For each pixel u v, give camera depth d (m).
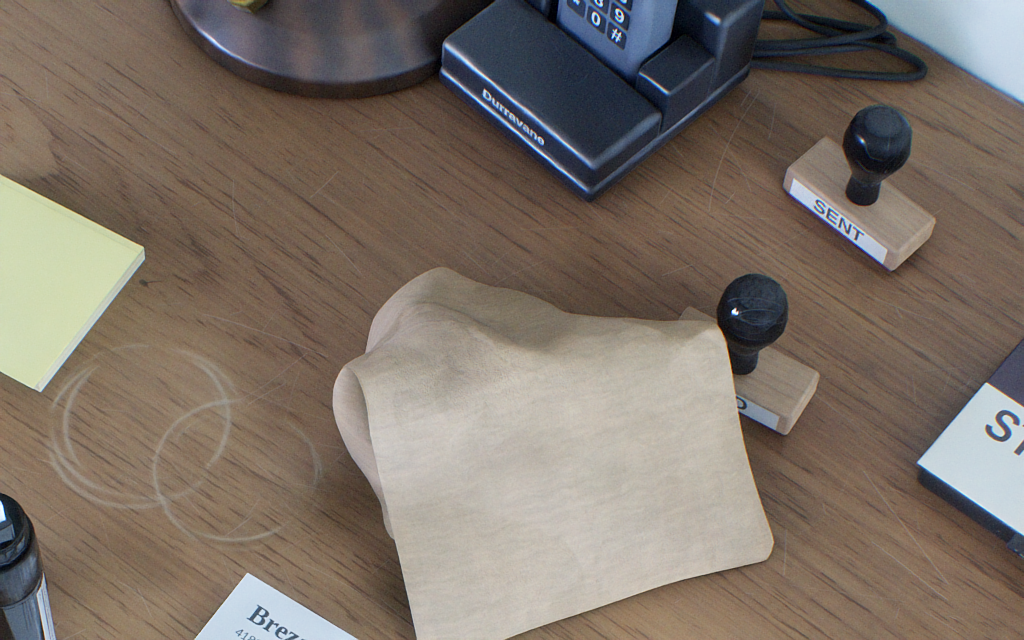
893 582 0.996
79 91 1.100
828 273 1.062
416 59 1.090
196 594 0.989
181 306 1.050
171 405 1.028
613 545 0.968
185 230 1.067
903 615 0.989
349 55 1.085
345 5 1.085
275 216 1.071
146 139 1.089
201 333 1.044
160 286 1.054
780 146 1.092
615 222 1.072
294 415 1.027
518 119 1.070
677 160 1.088
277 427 1.024
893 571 0.998
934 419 1.030
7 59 1.108
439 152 1.088
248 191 1.077
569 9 1.073
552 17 1.095
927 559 1.001
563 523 0.961
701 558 0.986
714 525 0.981
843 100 1.104
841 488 1.015
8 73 1.104
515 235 1.069
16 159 1.083
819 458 1.021
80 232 1.056
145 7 1.122
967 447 1.007
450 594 0.965
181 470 1.014
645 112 1.061
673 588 0.993
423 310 0.988
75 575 0.992
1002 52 1.095
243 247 1.064
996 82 1.111
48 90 1.100
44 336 1.032
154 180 1.079
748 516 0.989
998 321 1.053
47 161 1.083
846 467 1.019
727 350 0.986
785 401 1.012
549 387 0.955
